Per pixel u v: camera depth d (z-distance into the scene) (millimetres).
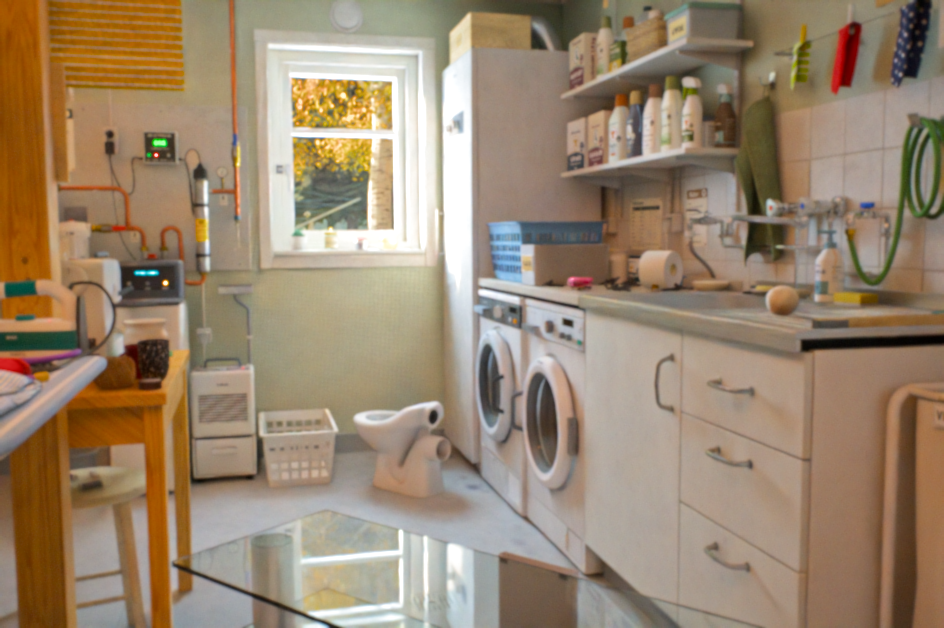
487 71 3808
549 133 3899
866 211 2185
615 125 3349
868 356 1660
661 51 2907
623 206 3836
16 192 1732
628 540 2424
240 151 4157
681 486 2114
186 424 2653
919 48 2074
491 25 3896
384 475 3781
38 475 1785
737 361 1855
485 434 3826
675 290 2858
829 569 1678
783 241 2694
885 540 1659
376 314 4394
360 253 4332
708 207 3128
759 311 2131
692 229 3239
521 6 4443
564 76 3894
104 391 1964
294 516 3415
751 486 1816
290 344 4303
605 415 2559
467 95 3855
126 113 4022
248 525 3311
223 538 3169
